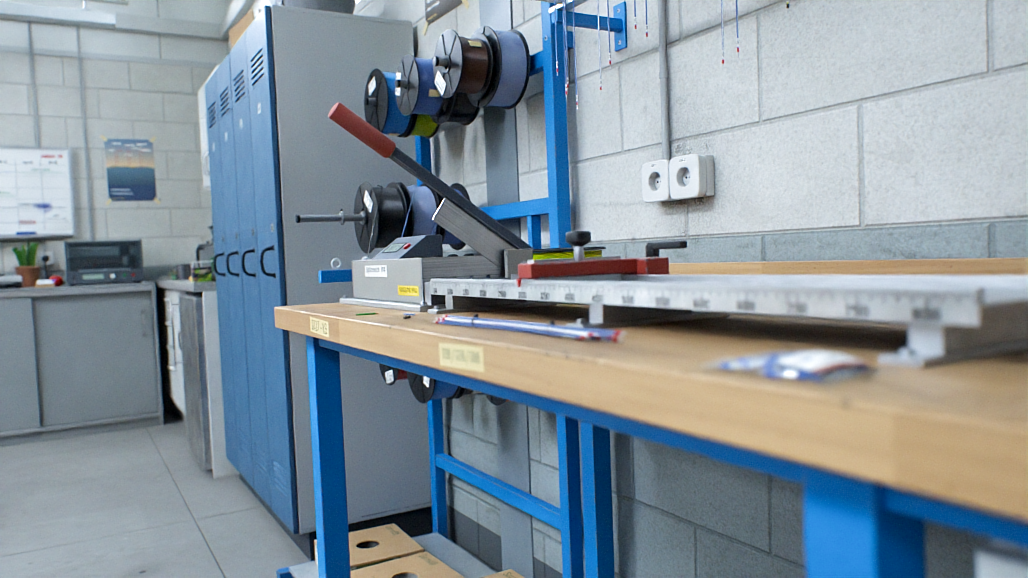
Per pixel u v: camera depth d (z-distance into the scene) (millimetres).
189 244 5450
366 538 2365
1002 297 506
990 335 521
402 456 2680
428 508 2744
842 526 460
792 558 1395
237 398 3208
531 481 2183
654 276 928
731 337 683
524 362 674
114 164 5206
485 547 2456
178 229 5413
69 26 5060
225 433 3516
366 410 2612
